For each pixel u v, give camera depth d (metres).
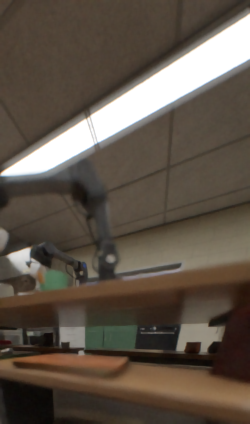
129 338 2.445
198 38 0.881
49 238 2.692
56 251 0.812
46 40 0.904
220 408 0.205
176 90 1.049
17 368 0.410
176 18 0.839
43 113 1.198
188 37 0.891
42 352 1.529
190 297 0.416
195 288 0.343
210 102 1.133
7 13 0.829
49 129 1.289
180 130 1.286
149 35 0.886
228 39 0.870
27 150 1.415
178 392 0.236
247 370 0.285
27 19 0.845
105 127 1.237
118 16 0.835
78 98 1.121
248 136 1.318
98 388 0.287
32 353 0.859
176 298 0.427
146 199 1.923
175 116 1.206
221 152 1.435
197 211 2.094
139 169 1.586
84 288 0.430
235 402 0.200
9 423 0.523
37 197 1.913
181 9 0.814
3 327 1.547
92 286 0.419
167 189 1.790
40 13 0.829
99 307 0.560
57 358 0.453
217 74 0.985
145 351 1.047
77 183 0.430
